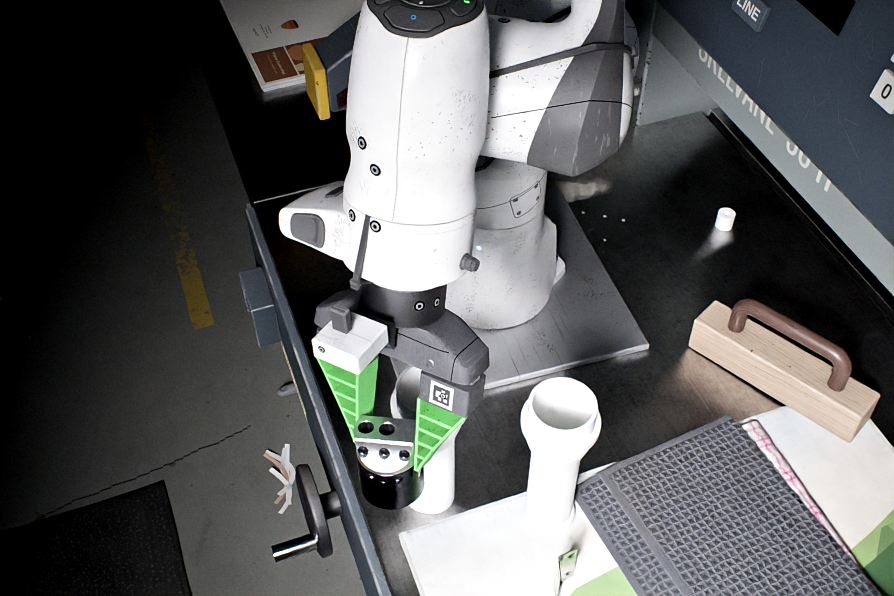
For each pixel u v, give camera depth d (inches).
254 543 77.61
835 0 33.34
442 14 22.49
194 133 112.22
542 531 38.14
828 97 34.14
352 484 39.92
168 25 127.15
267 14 62.09
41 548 77.02
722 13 38.63
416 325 26.45
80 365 89.56
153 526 78.34
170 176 107.19
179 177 107.08
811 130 35.01
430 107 22.80
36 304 94.56
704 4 39.54
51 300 94.91
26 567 75.94
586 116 25.22
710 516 38.03
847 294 46.75
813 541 37.32
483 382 27.50
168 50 123.35
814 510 38.33
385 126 23.12
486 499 39.23
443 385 27.09
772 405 42.37
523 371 43.08
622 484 39.01
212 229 101.61
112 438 84.23
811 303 46.35
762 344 42.26
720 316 43.40
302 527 78.56
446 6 22.73
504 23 26.21
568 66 25.26
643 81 53.21
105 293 95.55
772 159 43.77
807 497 38.76
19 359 90.01
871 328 45.32
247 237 100.83
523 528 38.22
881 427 41.61
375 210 24.28
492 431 41.43
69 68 120.70
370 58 22.75
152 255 99.05
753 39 37.20
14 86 118.18
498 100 25.65
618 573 36.96
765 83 36.87
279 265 47.94
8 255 99.00
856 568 36.44
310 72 49.19
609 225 49.90
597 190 51.69
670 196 51.39
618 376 43.41
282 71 57.97
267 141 54.36
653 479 39.14
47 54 122.70
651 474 39.29
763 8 36.29
